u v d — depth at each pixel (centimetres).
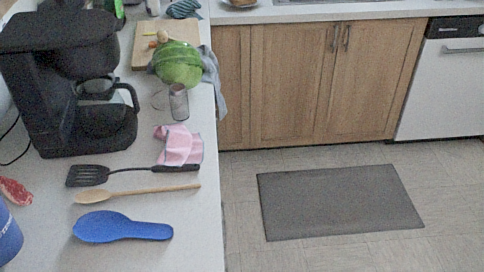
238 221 203.8
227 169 231.8
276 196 215.2
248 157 239.5
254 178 226.5
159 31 149.2
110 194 96.3
